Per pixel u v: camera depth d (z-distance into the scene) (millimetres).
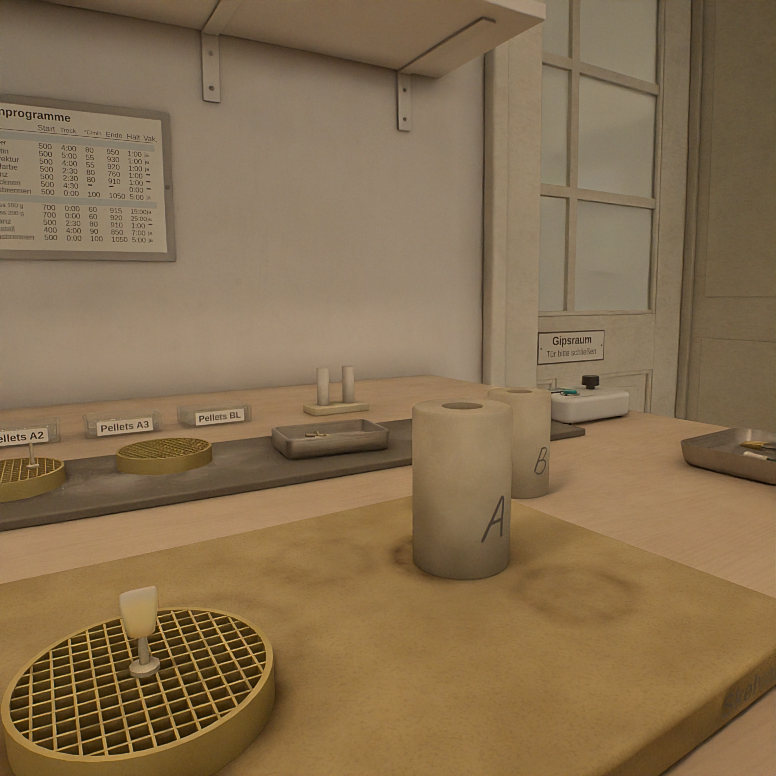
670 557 253
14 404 642
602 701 141
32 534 284
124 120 658
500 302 934
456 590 198
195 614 167
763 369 1592
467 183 909
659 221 1691
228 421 545
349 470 381
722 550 259
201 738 117
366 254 837
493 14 660
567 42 1465
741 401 1652
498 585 202
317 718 137
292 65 752
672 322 1772
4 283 624
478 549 204
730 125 1609
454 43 728
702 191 1702
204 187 717
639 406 1761
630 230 1659
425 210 877
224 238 736
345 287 827
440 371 925
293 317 794
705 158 1684
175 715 123
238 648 148
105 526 295
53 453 442
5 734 119
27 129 612
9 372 636
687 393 1799
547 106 1456
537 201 961
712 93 1647
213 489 338
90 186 649
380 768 121
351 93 797
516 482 332
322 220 798
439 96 866
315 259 800
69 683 136
